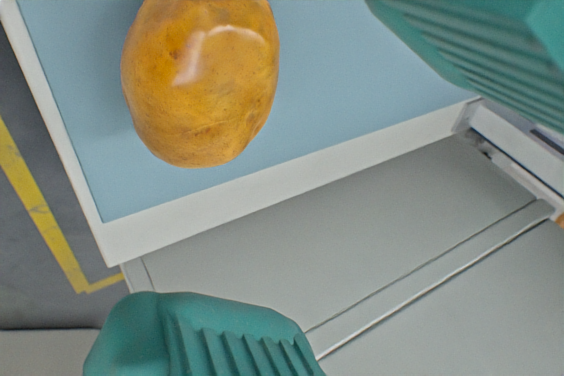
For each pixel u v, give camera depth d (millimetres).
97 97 200
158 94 150
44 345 1485
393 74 320
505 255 457
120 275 1571
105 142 220
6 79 879
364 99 322
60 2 164
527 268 447
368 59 291
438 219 483
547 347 384
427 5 51
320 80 279
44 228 1213
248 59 153
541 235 485
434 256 444
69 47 177
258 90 170
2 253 1195
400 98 350
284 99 273
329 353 360
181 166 180
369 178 520
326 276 411
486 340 382
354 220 467
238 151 182
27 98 930
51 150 1051
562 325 402
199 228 327
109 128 216
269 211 462
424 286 416
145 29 149
